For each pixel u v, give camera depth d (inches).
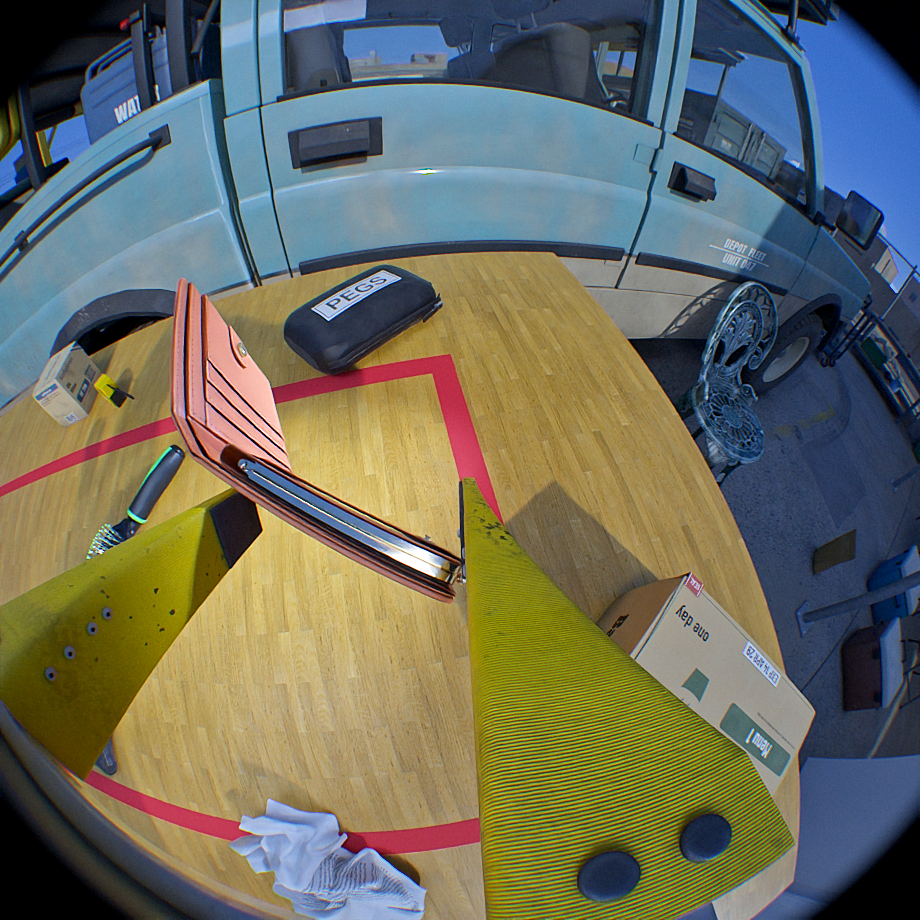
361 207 20.27
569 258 28.67
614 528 12.44
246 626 9.35
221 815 4.86
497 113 16.22
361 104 13.74
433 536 11.85
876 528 49.80
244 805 5.48
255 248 20.05
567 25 12.66
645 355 70.57
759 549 46.99
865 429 73.39
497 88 14.50
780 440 62.00
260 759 6.80
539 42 15.46
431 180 19.86
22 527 8.03
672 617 6.89
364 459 13.23
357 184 18.64
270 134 13.30
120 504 10.71
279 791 6.23
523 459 13.77
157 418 13.43
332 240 21.87
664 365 69.60
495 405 15.11
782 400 70.50
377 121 15.01
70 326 14.93
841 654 33.10
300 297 18.88
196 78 8.25
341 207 19.76
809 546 47.24
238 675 8.35
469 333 17.59
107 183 9.10
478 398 15.25
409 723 8.41
